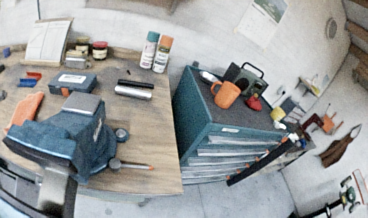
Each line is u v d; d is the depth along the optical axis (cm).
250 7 50.8
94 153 20.1
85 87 31.6
